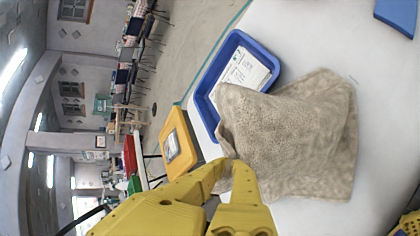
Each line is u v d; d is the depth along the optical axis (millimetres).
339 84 159
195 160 799
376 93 124
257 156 113
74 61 4603
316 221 168
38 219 2223
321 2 176
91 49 4824
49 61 3530
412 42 63
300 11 211
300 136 114
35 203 2438
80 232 6801
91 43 4642
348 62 156
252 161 113
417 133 67
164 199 50
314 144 115
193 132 930
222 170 109
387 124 109
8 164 1272
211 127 353
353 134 144
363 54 135
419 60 58
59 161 5788
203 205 1613
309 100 136
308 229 174
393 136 100
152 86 3393
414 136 71
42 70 3180
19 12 1178
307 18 202
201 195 83
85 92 6149
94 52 4986
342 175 147
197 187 79
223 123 162
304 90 209
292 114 119
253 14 298
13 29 1243
